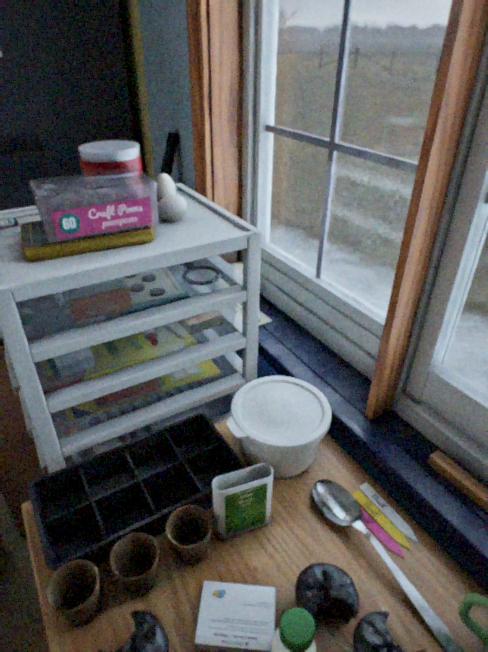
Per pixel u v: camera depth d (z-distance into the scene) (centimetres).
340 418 76.2
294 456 67.6
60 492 67.0
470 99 51.3
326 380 84.6
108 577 58.0
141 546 57.7
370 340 82.9
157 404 80.2
